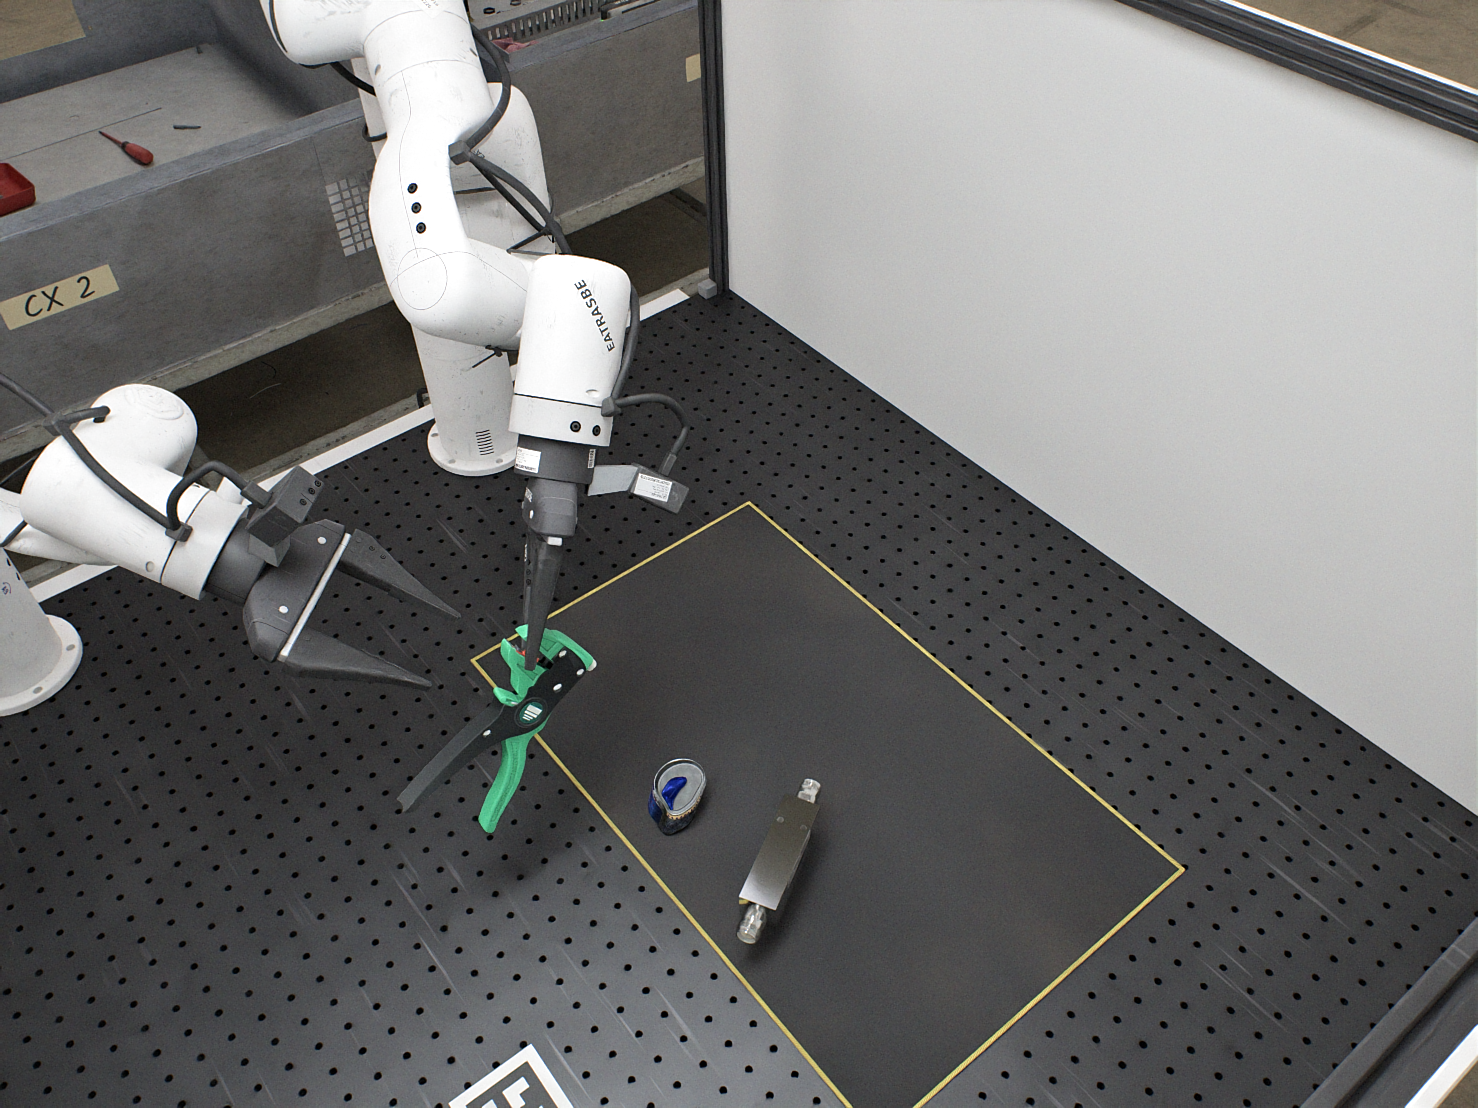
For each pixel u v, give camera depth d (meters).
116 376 1.994
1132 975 1.031
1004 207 1.233
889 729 1.201
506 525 1.406
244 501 1.445
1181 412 1.176
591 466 0.934
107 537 0.872
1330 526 1.103
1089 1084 0.972
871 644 1.274
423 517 1.417
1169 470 1.223
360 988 1.037
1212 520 1.209
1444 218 0.900
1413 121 0.886
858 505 1.416
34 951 1.066
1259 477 1.140
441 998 1.029
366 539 0.979
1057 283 1.224
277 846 1.130
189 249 1.952
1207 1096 0.964
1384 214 0.933
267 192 1.979
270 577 0.910
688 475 1.457
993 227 1.258
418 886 1.099
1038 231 1.212
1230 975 1.030
